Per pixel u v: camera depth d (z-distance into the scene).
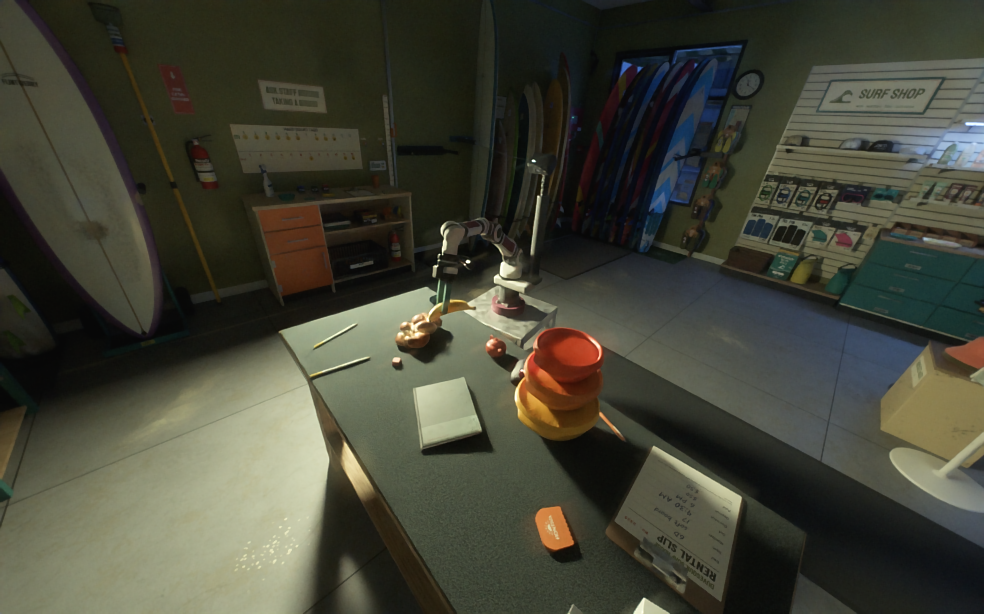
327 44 2.877
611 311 3.304
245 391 2.084
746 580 0.670
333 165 3.269
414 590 1.053
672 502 0.799
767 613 0.626
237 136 2.705
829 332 3.202
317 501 1.524
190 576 1.255
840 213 3.704
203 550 1.330
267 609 1.186
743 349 2.850
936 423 1.944
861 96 3.354
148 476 1.577
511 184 4.326
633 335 2.938
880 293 3.328
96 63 2.120
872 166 3.440
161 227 2.622
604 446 0.934
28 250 2.228
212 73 2.482
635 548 0.707
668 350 2.767
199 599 1.199
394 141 3.595
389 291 3.387
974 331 2.976
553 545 0.697
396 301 1.590
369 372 1.142
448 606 0.611
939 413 1.924
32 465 1.589
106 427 1.796
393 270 3.709
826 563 1.424
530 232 5.273
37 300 2.339
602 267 4.349
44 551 1.295
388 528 1.206
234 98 2.615
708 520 0.767
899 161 3.312
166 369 2.211
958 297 2.986
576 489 0.817
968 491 1.753
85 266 2.122
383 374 1.137
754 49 3.839
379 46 3.148
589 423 0.856
